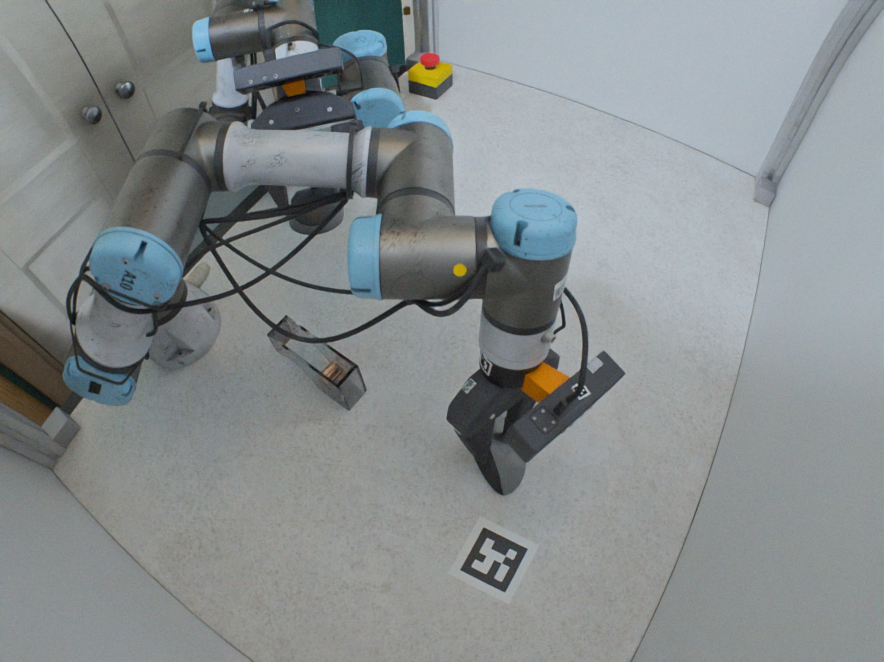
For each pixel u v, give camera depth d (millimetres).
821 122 642
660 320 715
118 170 997
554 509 577
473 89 1021
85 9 745
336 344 696
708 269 766
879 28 521
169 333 631
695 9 710
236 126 395
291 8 558
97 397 501
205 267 707
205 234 425
